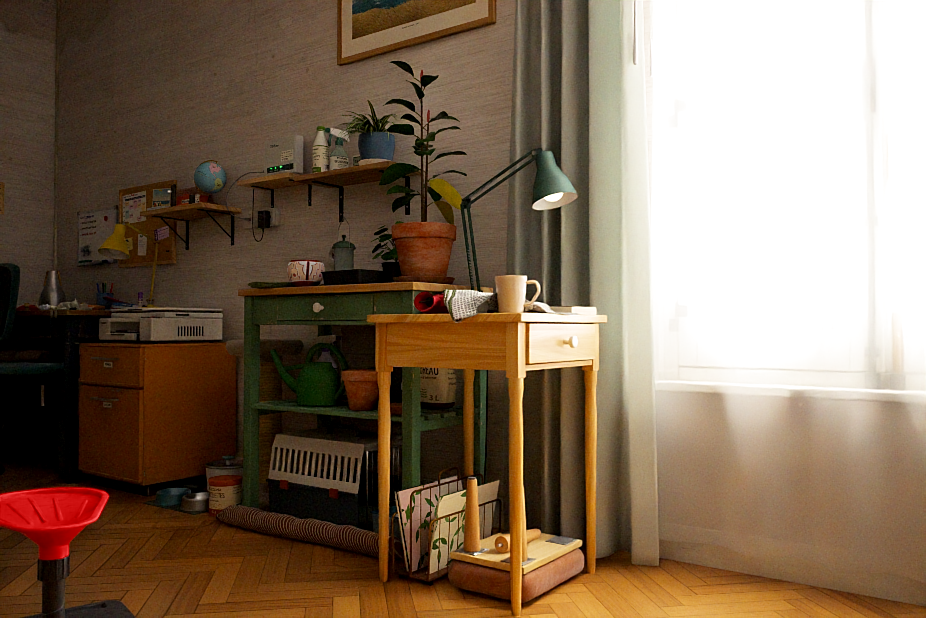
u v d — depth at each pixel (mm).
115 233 3421
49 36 4351
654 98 2218
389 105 2900
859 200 1900
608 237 2236
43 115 4319
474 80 2672
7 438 3864
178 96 3692
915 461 1830
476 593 1934
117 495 3058
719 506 2152
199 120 3591
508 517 2388
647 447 2123
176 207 3329
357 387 2446
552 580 1909
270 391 3003
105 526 2581
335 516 2524
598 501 2185
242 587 1977
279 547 2337
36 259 4279
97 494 1256
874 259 1898
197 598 1896
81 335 3330
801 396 2004
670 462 2237
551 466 2293
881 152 1950
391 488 2775
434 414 2362
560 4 2372
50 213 4344
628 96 2155
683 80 2266
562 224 2246
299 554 2265
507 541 1937
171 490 2984
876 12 1960
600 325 2200
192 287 3599
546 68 2302
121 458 3060
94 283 4107
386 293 2339
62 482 3313
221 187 3355
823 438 1936
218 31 3519
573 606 1844
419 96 2435
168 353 3096
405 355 1989
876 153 1904
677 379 2158
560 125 2364
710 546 2150
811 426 2016
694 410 2198
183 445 3146
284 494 2666
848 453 1964
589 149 2203
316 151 2954
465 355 1877
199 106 3593
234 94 3443
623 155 2155
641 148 2159
